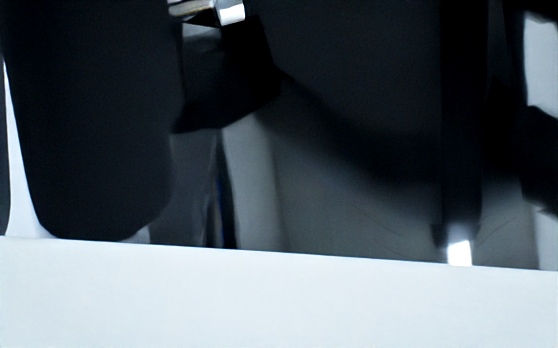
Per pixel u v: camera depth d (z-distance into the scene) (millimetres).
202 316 52
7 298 53
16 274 54
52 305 52
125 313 52
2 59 127
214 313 52
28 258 55
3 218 131
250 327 52
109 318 52
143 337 51
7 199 132
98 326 51
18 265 55
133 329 51
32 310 52
